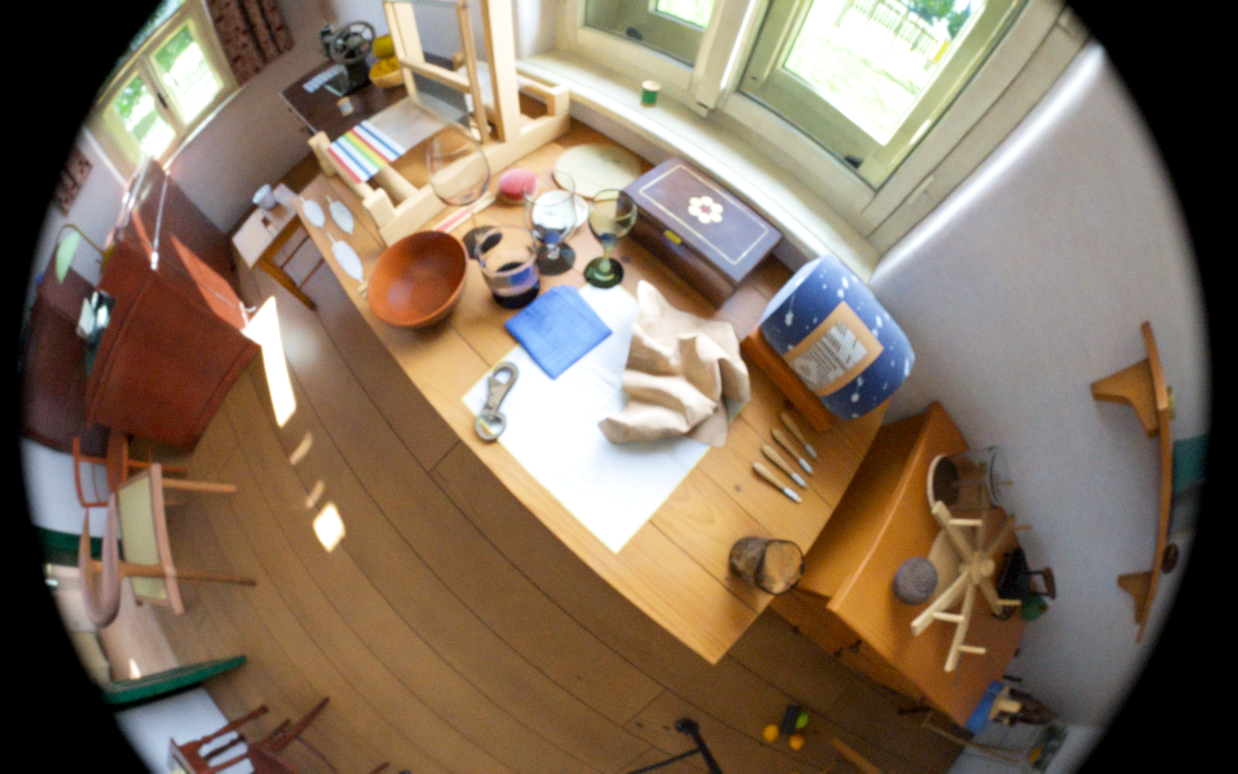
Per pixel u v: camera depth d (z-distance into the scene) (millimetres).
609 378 540
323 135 506
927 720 959
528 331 540
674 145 562
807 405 531
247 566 943
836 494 528
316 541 1041
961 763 758
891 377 401
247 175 1223
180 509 912
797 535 505
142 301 478
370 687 909
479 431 491
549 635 1068
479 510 1157
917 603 374
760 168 567
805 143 491
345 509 1093
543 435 510
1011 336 332
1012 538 475
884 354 401
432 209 573
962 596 418
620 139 674
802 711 1028
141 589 374
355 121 642
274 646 864
